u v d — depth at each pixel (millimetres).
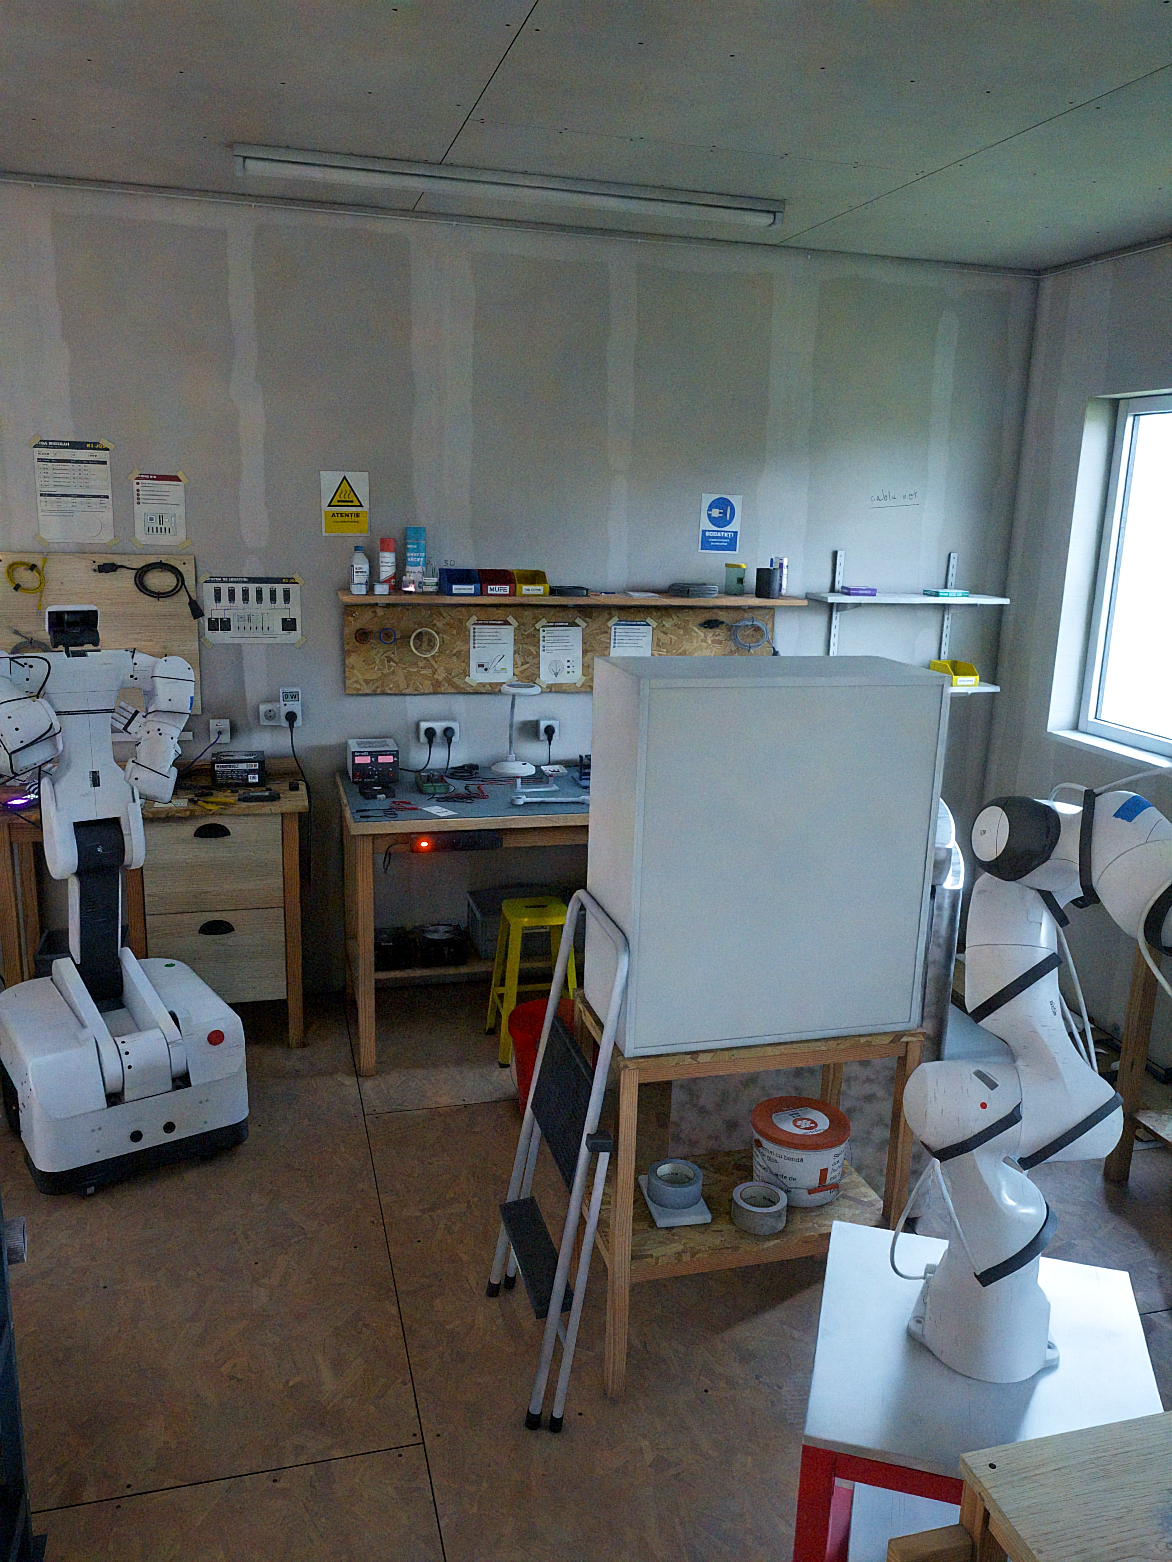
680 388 4061
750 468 4192
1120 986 4029
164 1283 2668
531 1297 2299
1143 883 1292
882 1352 1539
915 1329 1569
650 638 4214
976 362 4328
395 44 2323
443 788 3770
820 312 4130
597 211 3631
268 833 3619
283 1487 2136
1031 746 4450
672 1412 2341
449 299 3798
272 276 3647
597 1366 2458
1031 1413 1444
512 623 4070
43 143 3093
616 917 2241
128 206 3502
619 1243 2294
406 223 3713
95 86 2631
